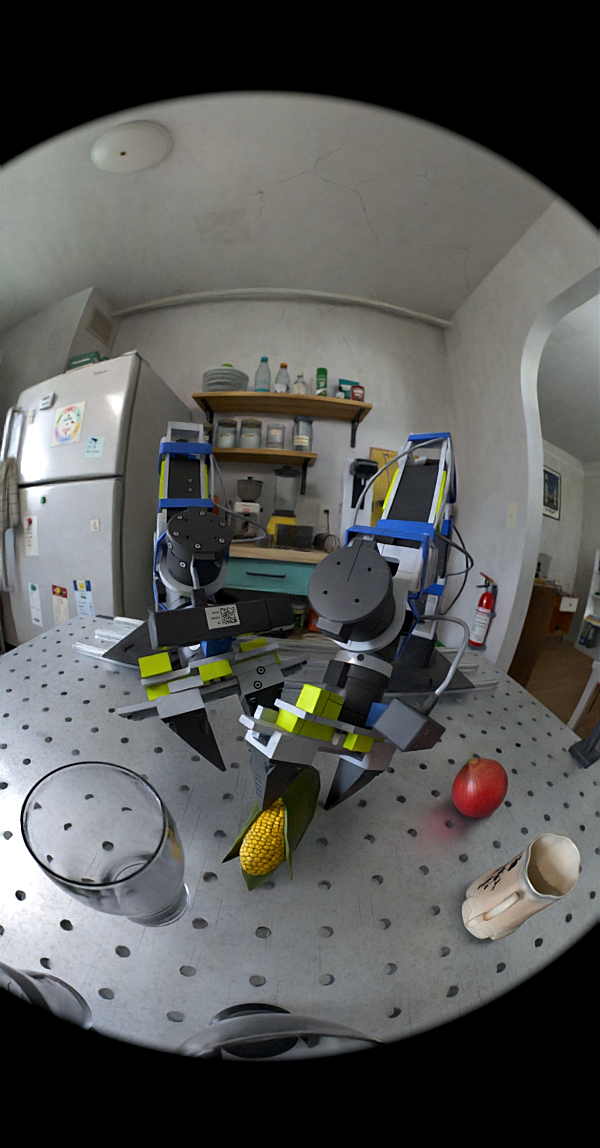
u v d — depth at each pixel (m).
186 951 0.063
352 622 0.171
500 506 0.970
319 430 1.417
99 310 1.064
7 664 0.387
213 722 0.371
